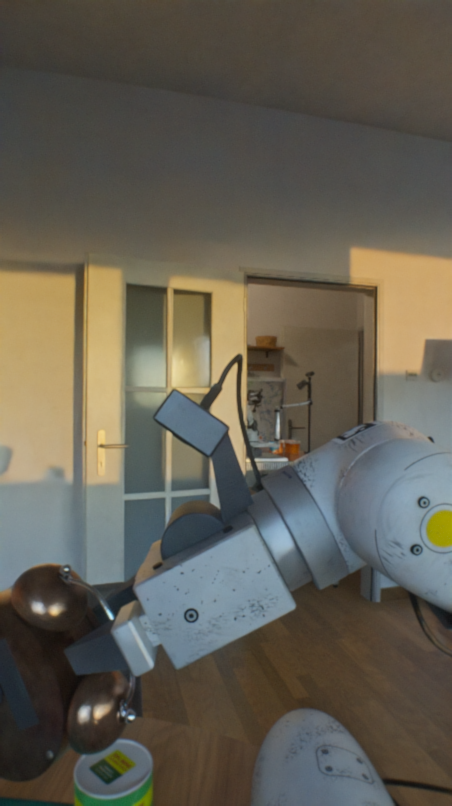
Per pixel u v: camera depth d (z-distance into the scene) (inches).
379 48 89.41
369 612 110.43
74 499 98.82
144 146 102.01
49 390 97.49
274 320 181.43
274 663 88.14
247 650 92.91
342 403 184.11
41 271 96.94
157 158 102.73
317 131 112.21
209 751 25.45
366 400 119.82
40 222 96.81
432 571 8.64
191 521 10.81
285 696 77.81
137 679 38.32
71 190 98.29
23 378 96.21
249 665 87.41
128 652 9.40
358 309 189.17
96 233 99.63
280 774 10.60
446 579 8.65
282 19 82.88
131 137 101.30
